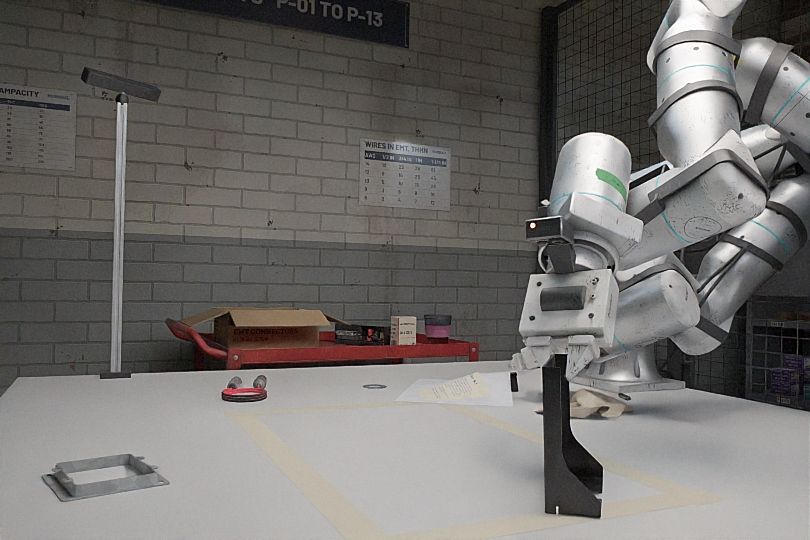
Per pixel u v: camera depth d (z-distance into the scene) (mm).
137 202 2443
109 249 2404
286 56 2674
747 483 735
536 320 773
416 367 1690
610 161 861
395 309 2870
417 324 2914
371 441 899
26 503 625
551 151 3103
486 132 3060
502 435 950
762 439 951
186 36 2515
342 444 880
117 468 747
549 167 3115
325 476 734
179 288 2504
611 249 793
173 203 2495
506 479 736
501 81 3095
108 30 2403
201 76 2538
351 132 2789
